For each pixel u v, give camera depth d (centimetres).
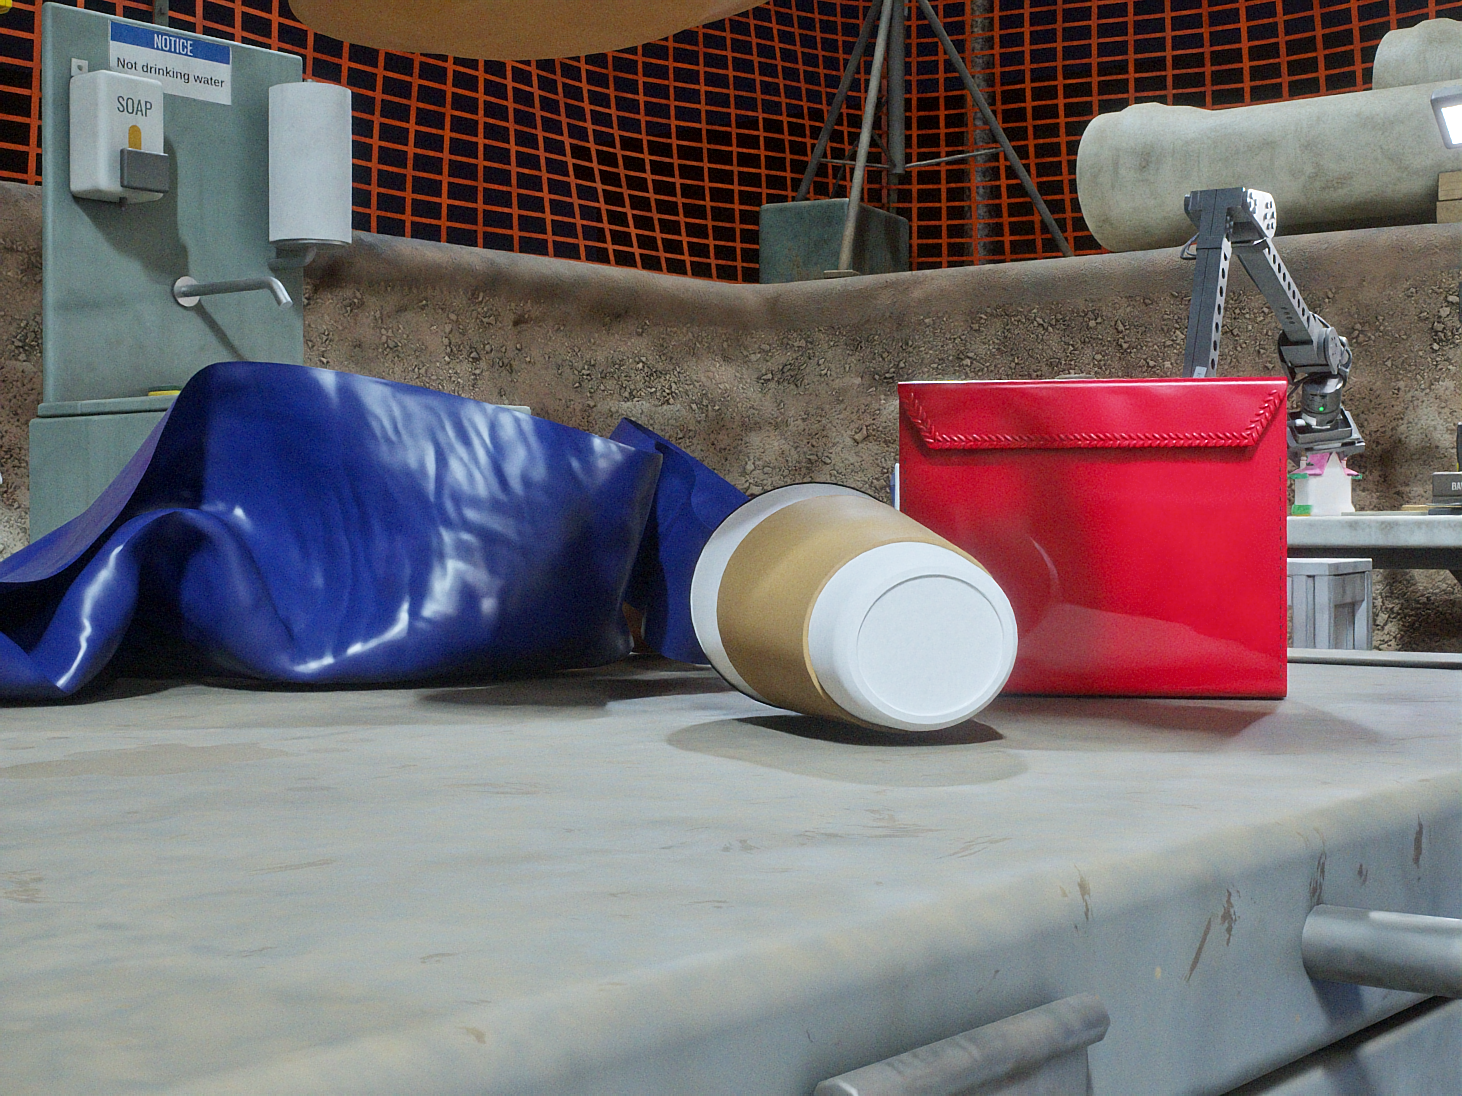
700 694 64.9
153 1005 22.6
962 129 635.0
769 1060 25.2
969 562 49.1
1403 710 58.6
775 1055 25.2
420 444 68.4
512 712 58.7
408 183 510.5
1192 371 267.6
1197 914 33.8
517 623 67.4
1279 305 301.9
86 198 279.8
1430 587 386.1
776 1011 25.3
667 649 74.5
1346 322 407.7
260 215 302.1
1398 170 434.6
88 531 66.0
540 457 67.8
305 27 483.7
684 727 54.1
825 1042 26.0
